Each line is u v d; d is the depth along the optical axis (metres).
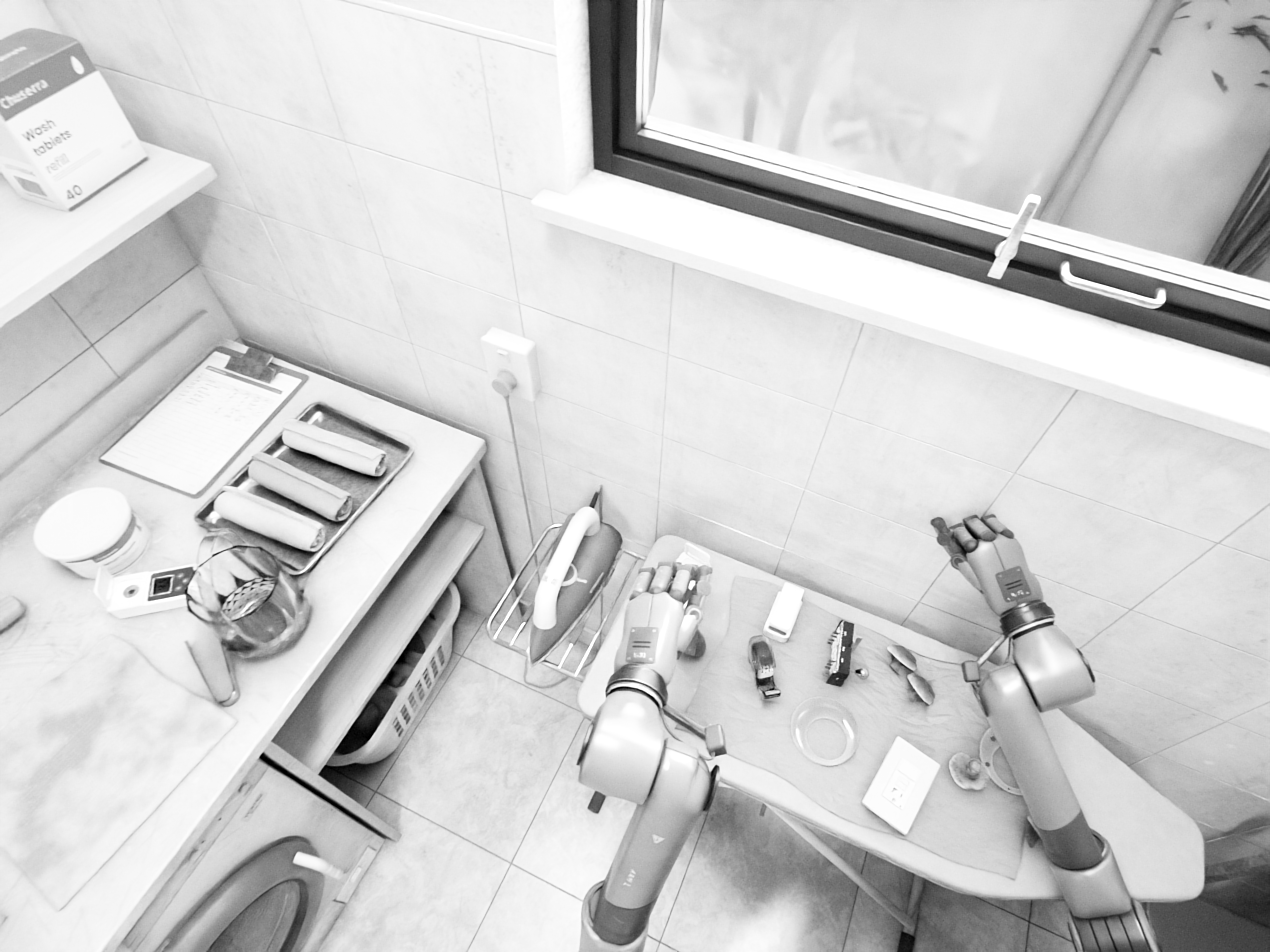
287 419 1.390
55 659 1.102
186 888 1.100
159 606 1.141
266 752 1.126
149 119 1.138
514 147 0.887
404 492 1.303
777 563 1.354
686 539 1.426
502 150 0.898
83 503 1.167
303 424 1.319
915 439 0.976
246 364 1.449
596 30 0.809
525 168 0.904
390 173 1.008
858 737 1.115
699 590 0.814
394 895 1.715
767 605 1.244
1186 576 0.959
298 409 1.405
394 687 1.999
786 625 1.183
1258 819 1.331
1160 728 1.243
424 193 1.010
